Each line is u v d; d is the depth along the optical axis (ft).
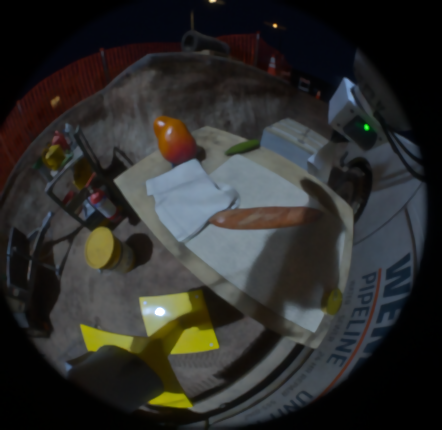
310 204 1.001
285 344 1.029
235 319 2.343
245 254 0.796
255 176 1.194
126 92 2.624
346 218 0.898
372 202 1.014
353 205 1.719
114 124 4.821
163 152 1.116
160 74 1.820
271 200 1.032
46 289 1.732
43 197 3.390
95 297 2.375
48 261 2.569
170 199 0.979
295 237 0.836
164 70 1.798
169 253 3.358
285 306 0.570
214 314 2.451
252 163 1.309
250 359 1.562
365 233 1.026
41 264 1.594
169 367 0.462
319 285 0.598
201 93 2.921
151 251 3.378
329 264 0.670
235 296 0.660
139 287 2.783
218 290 0.687
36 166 0.872
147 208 1.028
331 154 0.575
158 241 3.549
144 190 1.143
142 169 1.324
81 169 2.872
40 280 1.804
